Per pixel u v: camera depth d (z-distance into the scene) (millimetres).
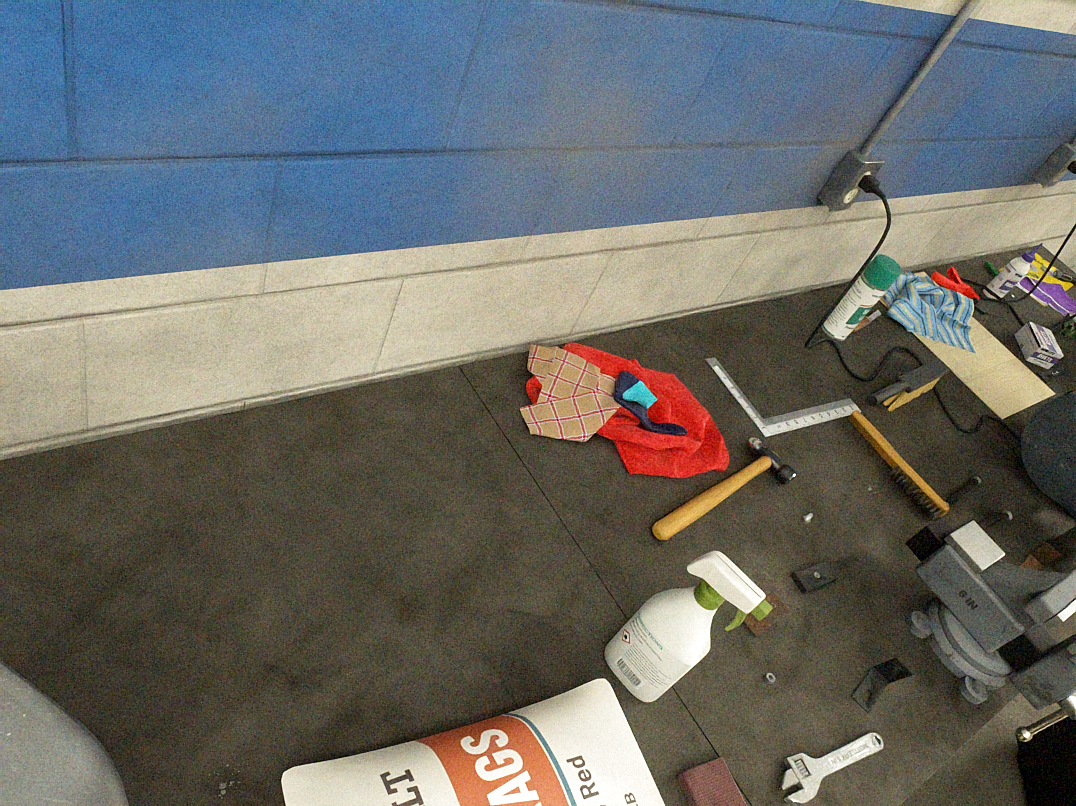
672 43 1086
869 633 1301
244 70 796
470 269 1223
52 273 853
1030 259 2202
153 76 753
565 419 1347
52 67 702
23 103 711
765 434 1535
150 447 1065
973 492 1656
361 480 1148
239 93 811
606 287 1474
